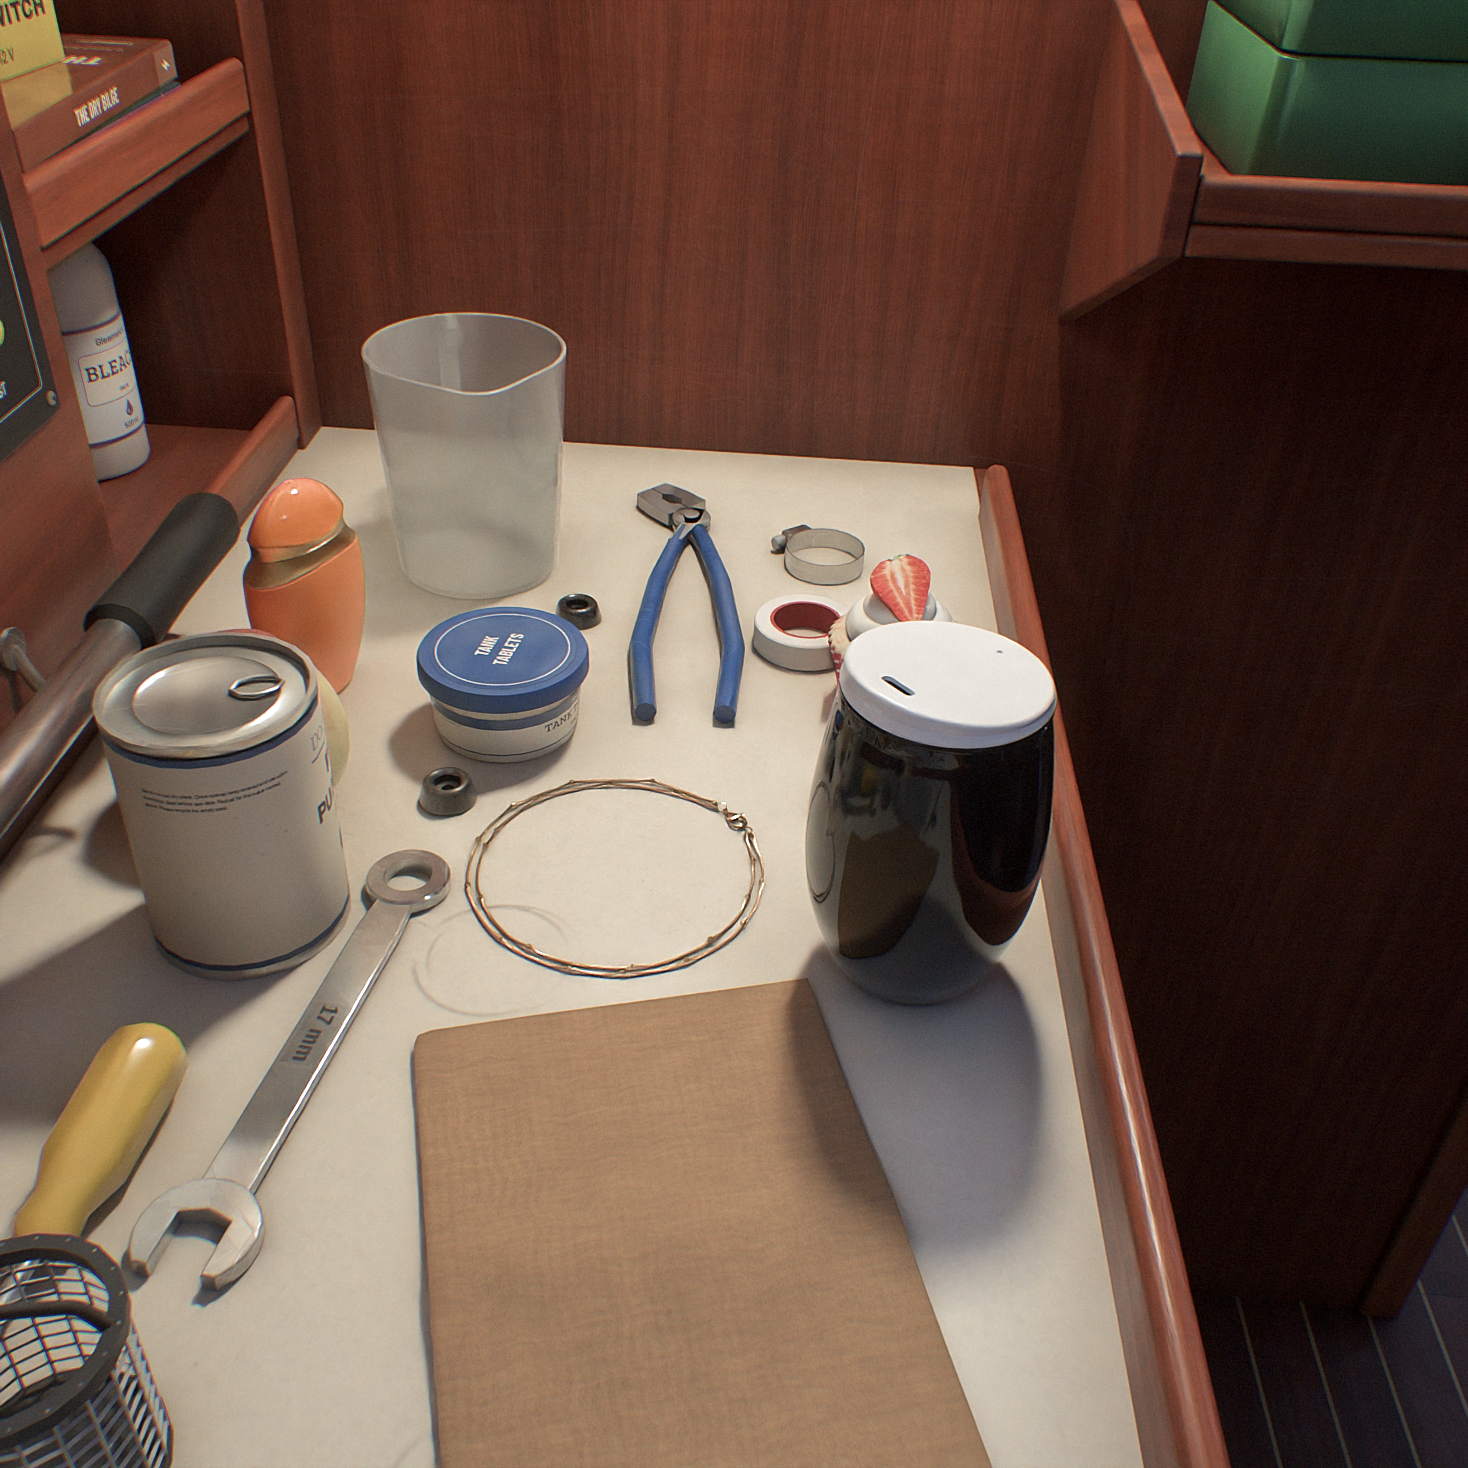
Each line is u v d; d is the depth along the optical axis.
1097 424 0.920
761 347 0.904
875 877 0.490
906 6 0.788
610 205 0.859
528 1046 0.514
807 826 0.522
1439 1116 1.273
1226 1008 1.213
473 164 0.850
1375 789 1.073
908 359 0.902
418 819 0.623
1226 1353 1.391
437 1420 0.406
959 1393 0.414
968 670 0.487
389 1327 0.429
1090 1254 0.459
